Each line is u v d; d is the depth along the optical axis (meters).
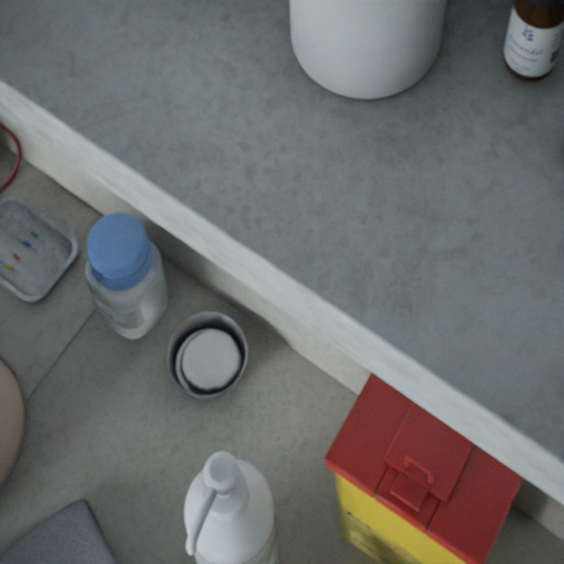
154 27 0.490
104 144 0.457
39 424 0.919
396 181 0.442
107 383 0.936
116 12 0.495
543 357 0.400
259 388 0.928
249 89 0.470
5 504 0.885
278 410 0.917
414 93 0.465
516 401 0.391
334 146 0.452
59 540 0.855
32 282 0.989
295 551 0.856
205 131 0.459
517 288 0.415
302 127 0.458
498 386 0.394
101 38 0.488
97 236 0.891
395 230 0.430
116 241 0.887
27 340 0.960
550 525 0.848
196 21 0.491
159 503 0.880
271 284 0.435
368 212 0.435
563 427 0.386
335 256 0.425
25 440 0.912
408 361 0.403
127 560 0.858
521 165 0.444
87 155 0.469
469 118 0.457
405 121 0.457
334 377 0.927
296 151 0.452
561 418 0.387
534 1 0.430
